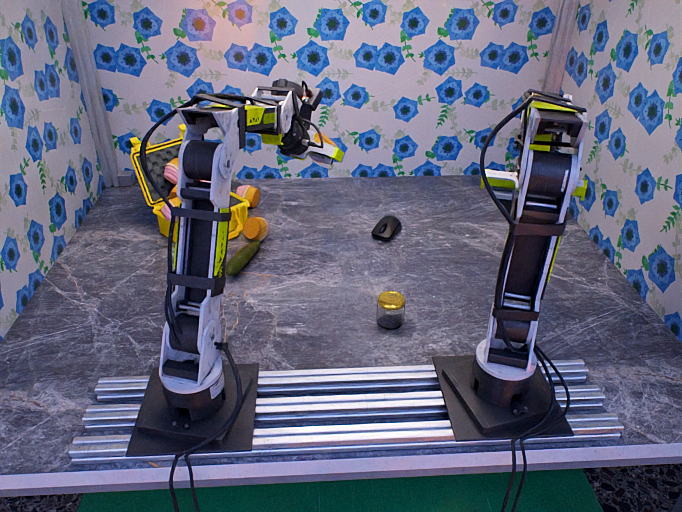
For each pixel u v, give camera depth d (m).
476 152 1.719
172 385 0.824
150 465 0.846
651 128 1.171
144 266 1.305
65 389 0.976
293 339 1.093
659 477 1.738
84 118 1.518
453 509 1.391
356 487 1.441
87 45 1.452
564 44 1.520
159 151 1.413
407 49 1.537
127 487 0.880
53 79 1.337
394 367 0.986
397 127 1.659
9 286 1.116
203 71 1.535
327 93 1.590
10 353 1.052
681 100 1.076
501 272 0.777
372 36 1.513
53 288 1.229
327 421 0.921
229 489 1.433
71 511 1.624
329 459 0.858
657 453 0.901
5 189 1.111
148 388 0.931
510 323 0.846
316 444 0.854
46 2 1.311
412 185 1.691
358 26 1.496
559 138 0.945
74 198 1.439
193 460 0.855
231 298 1.203
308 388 0.967
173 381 0.831
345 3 1.463
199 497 1.413
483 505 1.401
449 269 1.306
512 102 1.639
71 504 1.643
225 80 1.553
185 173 0.796
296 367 1.027
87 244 1.386
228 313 1.160
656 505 1.656
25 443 0.879
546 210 0.724
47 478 0.840
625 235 1.278
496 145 1.711
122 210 1.540
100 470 0.838
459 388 0.916
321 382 0.959
